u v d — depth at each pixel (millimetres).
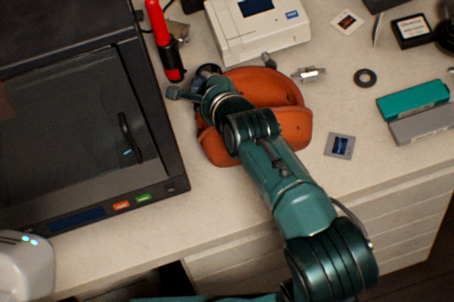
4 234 592
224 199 1226
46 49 840
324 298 760
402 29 1340
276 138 897
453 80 1299
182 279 1981
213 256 1394
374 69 1330
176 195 1233
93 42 844
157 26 1217
